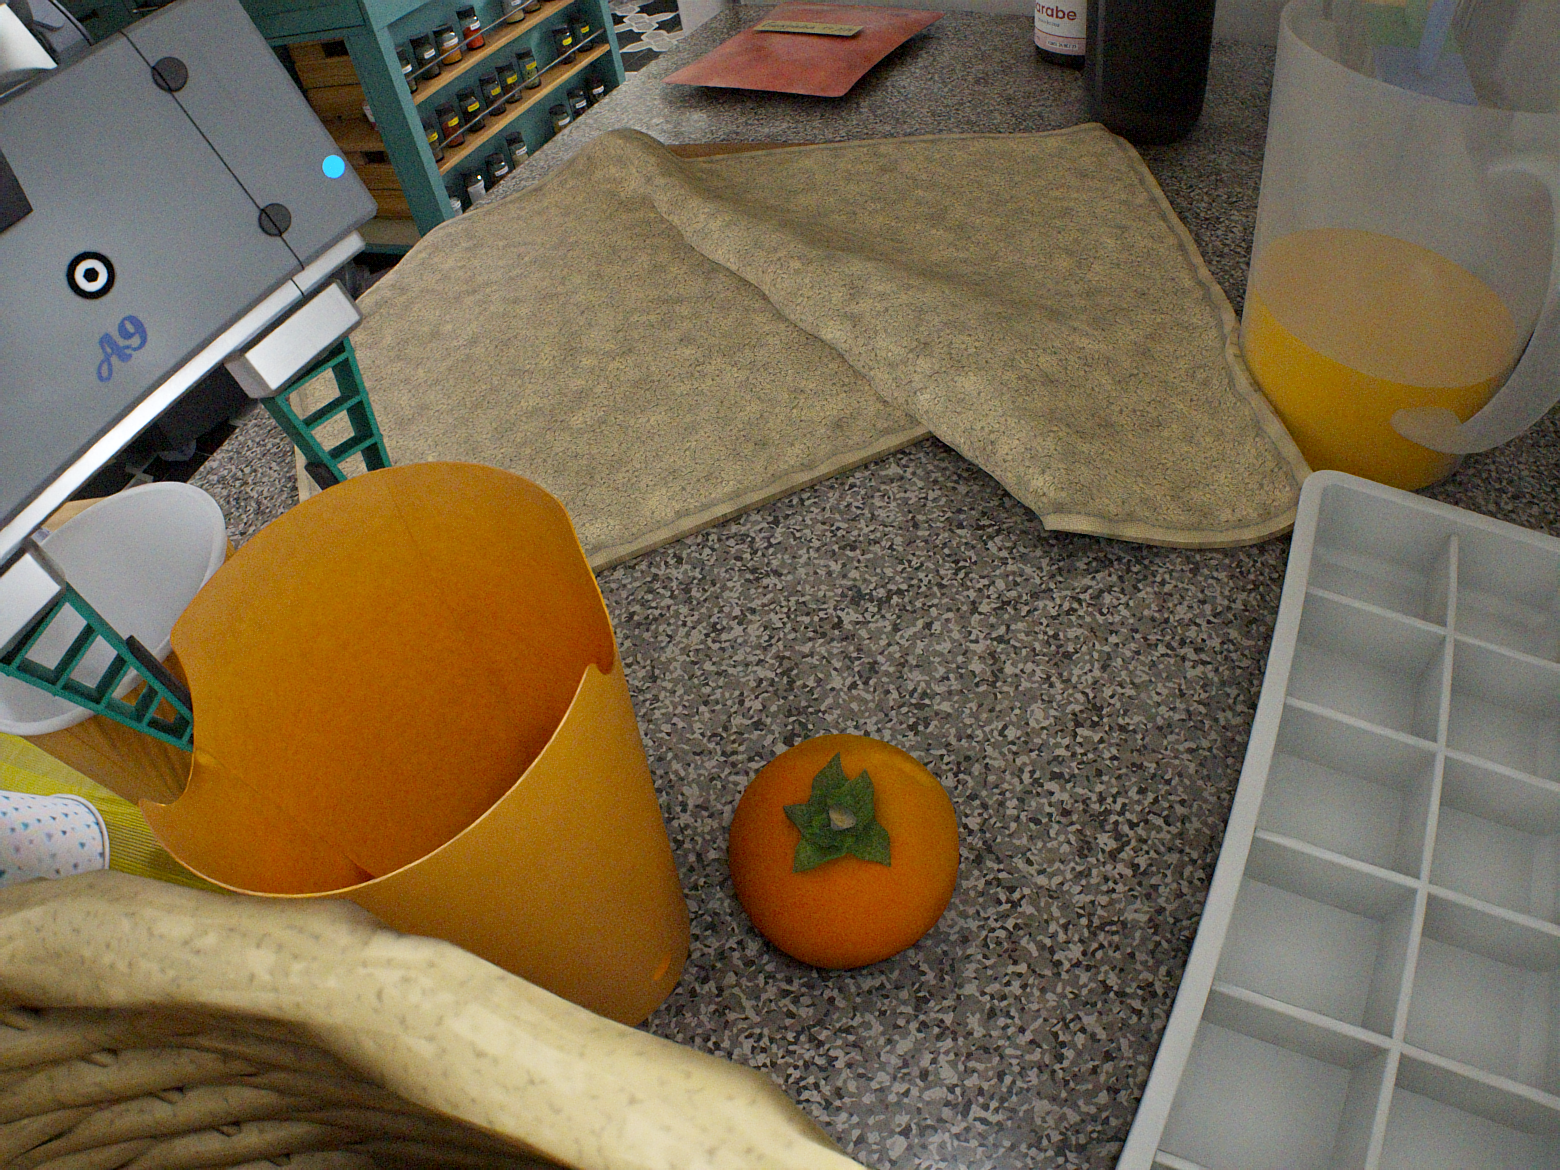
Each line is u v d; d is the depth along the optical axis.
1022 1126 0.214
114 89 0.135
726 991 0.246
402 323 0.467
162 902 0.093
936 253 0.428
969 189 0.466
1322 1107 0.200
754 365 0.395
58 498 0.152
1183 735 0.273
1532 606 0.271
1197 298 0.387
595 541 0.349
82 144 0.133
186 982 0.087
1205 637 0.293
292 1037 0.104
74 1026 0.111
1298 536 0.272
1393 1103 0.197
